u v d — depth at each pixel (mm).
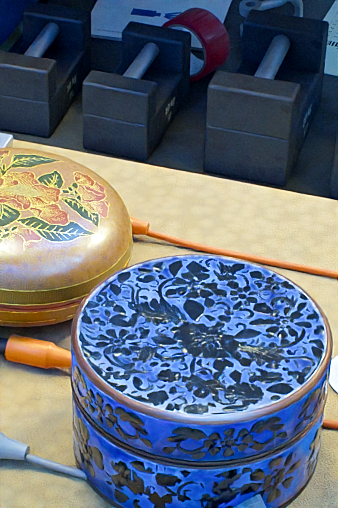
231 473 539
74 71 2090
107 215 647
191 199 734
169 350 551
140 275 587
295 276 686
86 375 541
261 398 530
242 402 529
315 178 1978
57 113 2049
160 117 2011
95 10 2337
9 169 659
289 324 565
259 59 2067
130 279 585
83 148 2021
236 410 525
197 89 2158
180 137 2051
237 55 2244
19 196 643
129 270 589
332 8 2376
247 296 578
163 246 702
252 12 2063
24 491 570
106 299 574
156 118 1995
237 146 1940
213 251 696
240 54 2247
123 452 544
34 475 578
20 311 621
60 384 621
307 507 568
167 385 535
